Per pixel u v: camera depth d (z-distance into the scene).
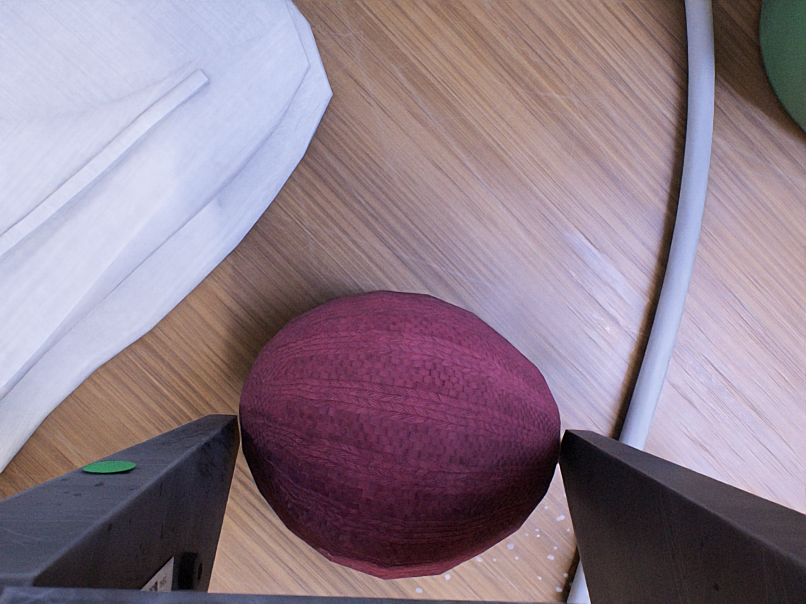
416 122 0.184
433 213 0.184
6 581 0.059
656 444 0.189
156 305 0.168
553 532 0.185
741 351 0.193
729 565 0.087
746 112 0.195
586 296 0.188
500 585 0.183
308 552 0.177
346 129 0.182
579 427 0.186
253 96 0.149
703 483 0.109
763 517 0.091
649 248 0.190
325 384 0.132
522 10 0.188
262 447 0.138
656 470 0.117
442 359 0.136
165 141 0.147
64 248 0.149
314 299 0.179
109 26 0.143
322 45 0.182
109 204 0.149
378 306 0.144
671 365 0.190
